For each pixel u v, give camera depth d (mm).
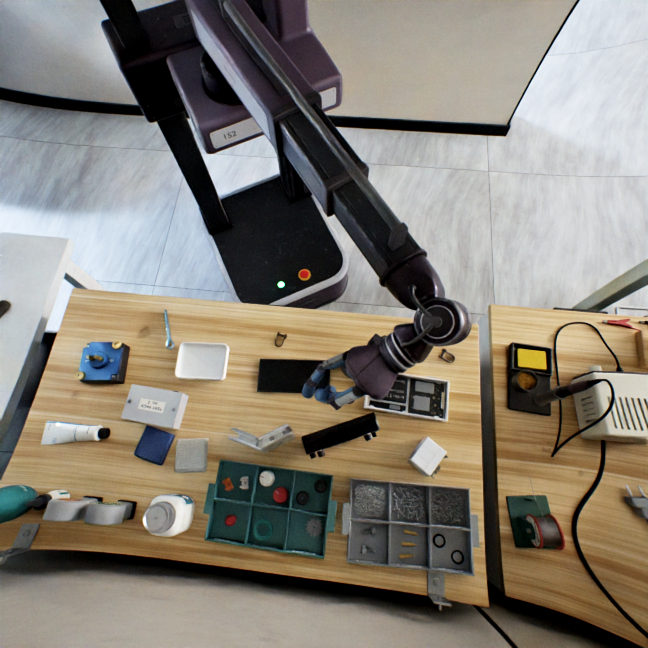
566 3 1589
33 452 816
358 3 1609
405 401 811
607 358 944
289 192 1685
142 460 802
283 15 929
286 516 754
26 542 761
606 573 809
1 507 713
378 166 2073
